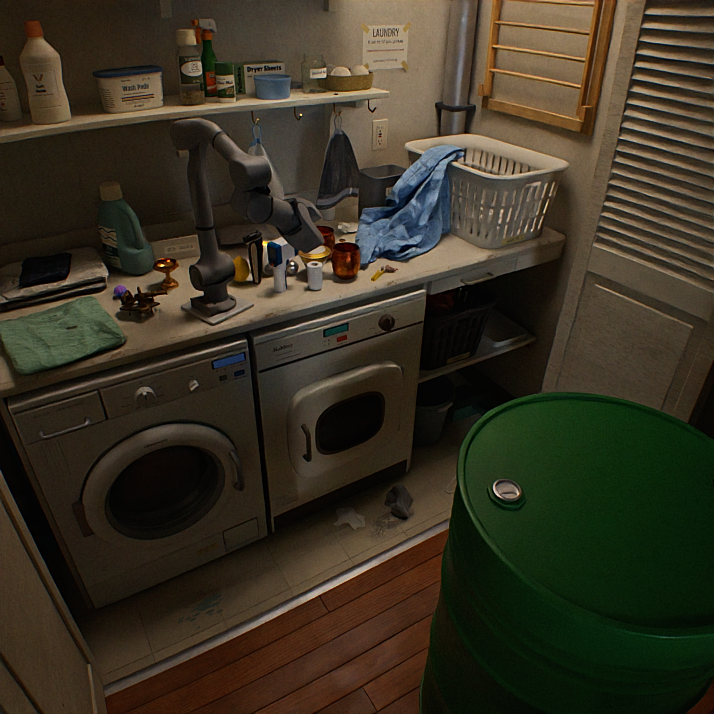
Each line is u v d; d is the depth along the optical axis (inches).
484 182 70.80
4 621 35.33
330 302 64.19
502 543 36.86
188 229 76.79
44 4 58.14
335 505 83.82
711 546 36.34
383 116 86.50
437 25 83.40
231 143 48.41
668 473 42.12
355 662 64.52
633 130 58.80
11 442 68.25
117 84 58.29
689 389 62.50
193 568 74.76
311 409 68.46
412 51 83.53
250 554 76.65
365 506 83.69
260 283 66.95
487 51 80.89
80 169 68.71
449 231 80.04
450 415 99.78
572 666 34.97
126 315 60.27
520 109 80.33
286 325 62.97
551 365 77.93
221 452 64.01
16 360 51.12
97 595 67.58
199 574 74.01
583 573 34.92
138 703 59.92
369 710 59.95
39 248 70.00
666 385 64.92
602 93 68.92
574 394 49.70
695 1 49.66
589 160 73.62
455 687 47.10
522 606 35.50
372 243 72.29
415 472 89.55
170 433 59.41
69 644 51.70
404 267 71.01
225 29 69.14
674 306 60.97
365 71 71.92
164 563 70.75
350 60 79.43
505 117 84.12
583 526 38.02
